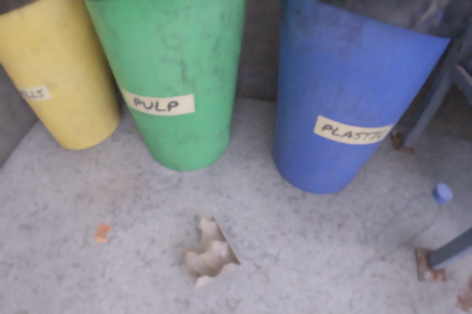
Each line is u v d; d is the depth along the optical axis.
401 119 0.699
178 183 0.572
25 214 0.496
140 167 0.599
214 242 0.429
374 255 0.456
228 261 0.443
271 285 0.427
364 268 0.440
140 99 0.414
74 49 0.443
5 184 0.547
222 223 0.510
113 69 0.401
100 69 0.542
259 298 0.412
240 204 0.539
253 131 0.682
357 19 0.245
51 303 0.376
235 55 0.423
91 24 0.459
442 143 0.669
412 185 0.567
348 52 0.281
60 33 0.397
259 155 0.628
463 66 0.426
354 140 0.389
